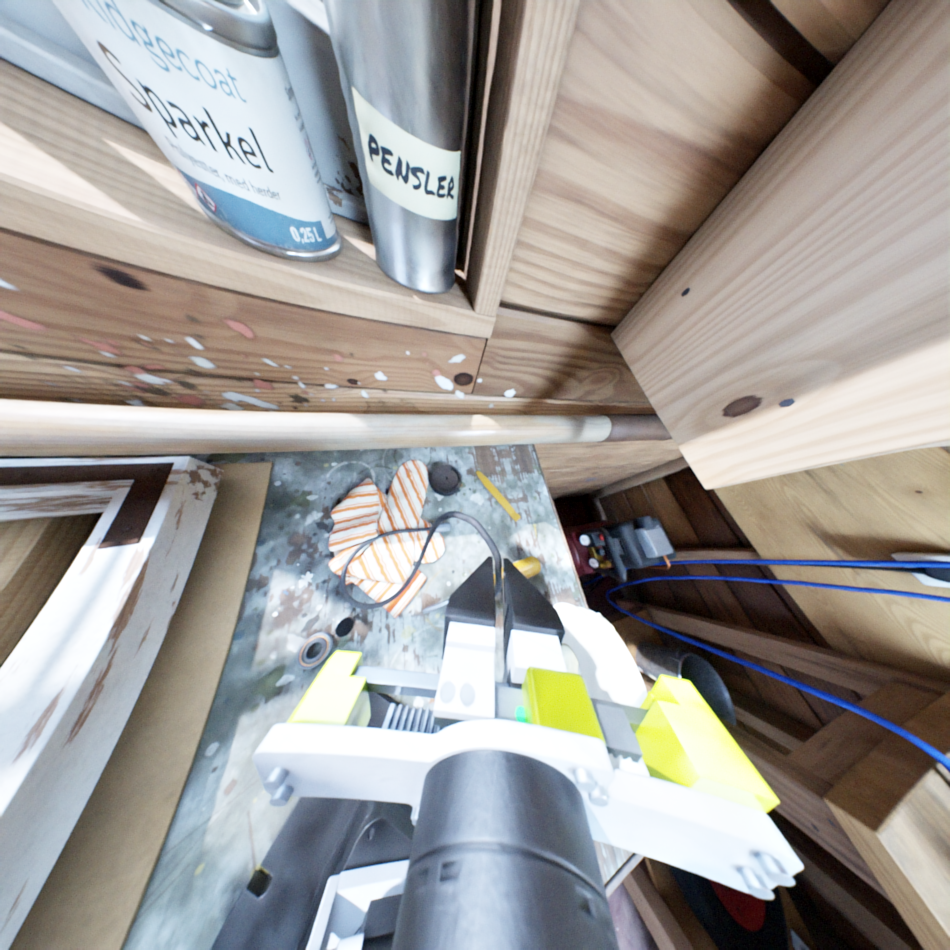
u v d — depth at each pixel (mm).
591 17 112
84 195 132
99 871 188
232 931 187
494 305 197
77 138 145
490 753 64
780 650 757
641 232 180
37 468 209
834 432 137
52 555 226
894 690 594
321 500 310
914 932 356
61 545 230
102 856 190
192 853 198
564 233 169
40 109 145
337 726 74
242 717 223
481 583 124
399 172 135
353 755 69
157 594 207
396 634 274
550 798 60
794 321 147
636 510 1286
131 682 195
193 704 217
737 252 167
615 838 76
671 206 171
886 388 126
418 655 272
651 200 165
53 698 170
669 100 134
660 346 211
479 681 84
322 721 79
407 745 71
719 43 127
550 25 107
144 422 166
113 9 103
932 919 343
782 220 152
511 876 51
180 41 107
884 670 633
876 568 603
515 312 216
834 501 667
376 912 142
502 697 83
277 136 127
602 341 270
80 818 193
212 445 180
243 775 213
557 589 356
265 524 282
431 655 276
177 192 151
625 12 114
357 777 74
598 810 71
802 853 820
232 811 206
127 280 158
